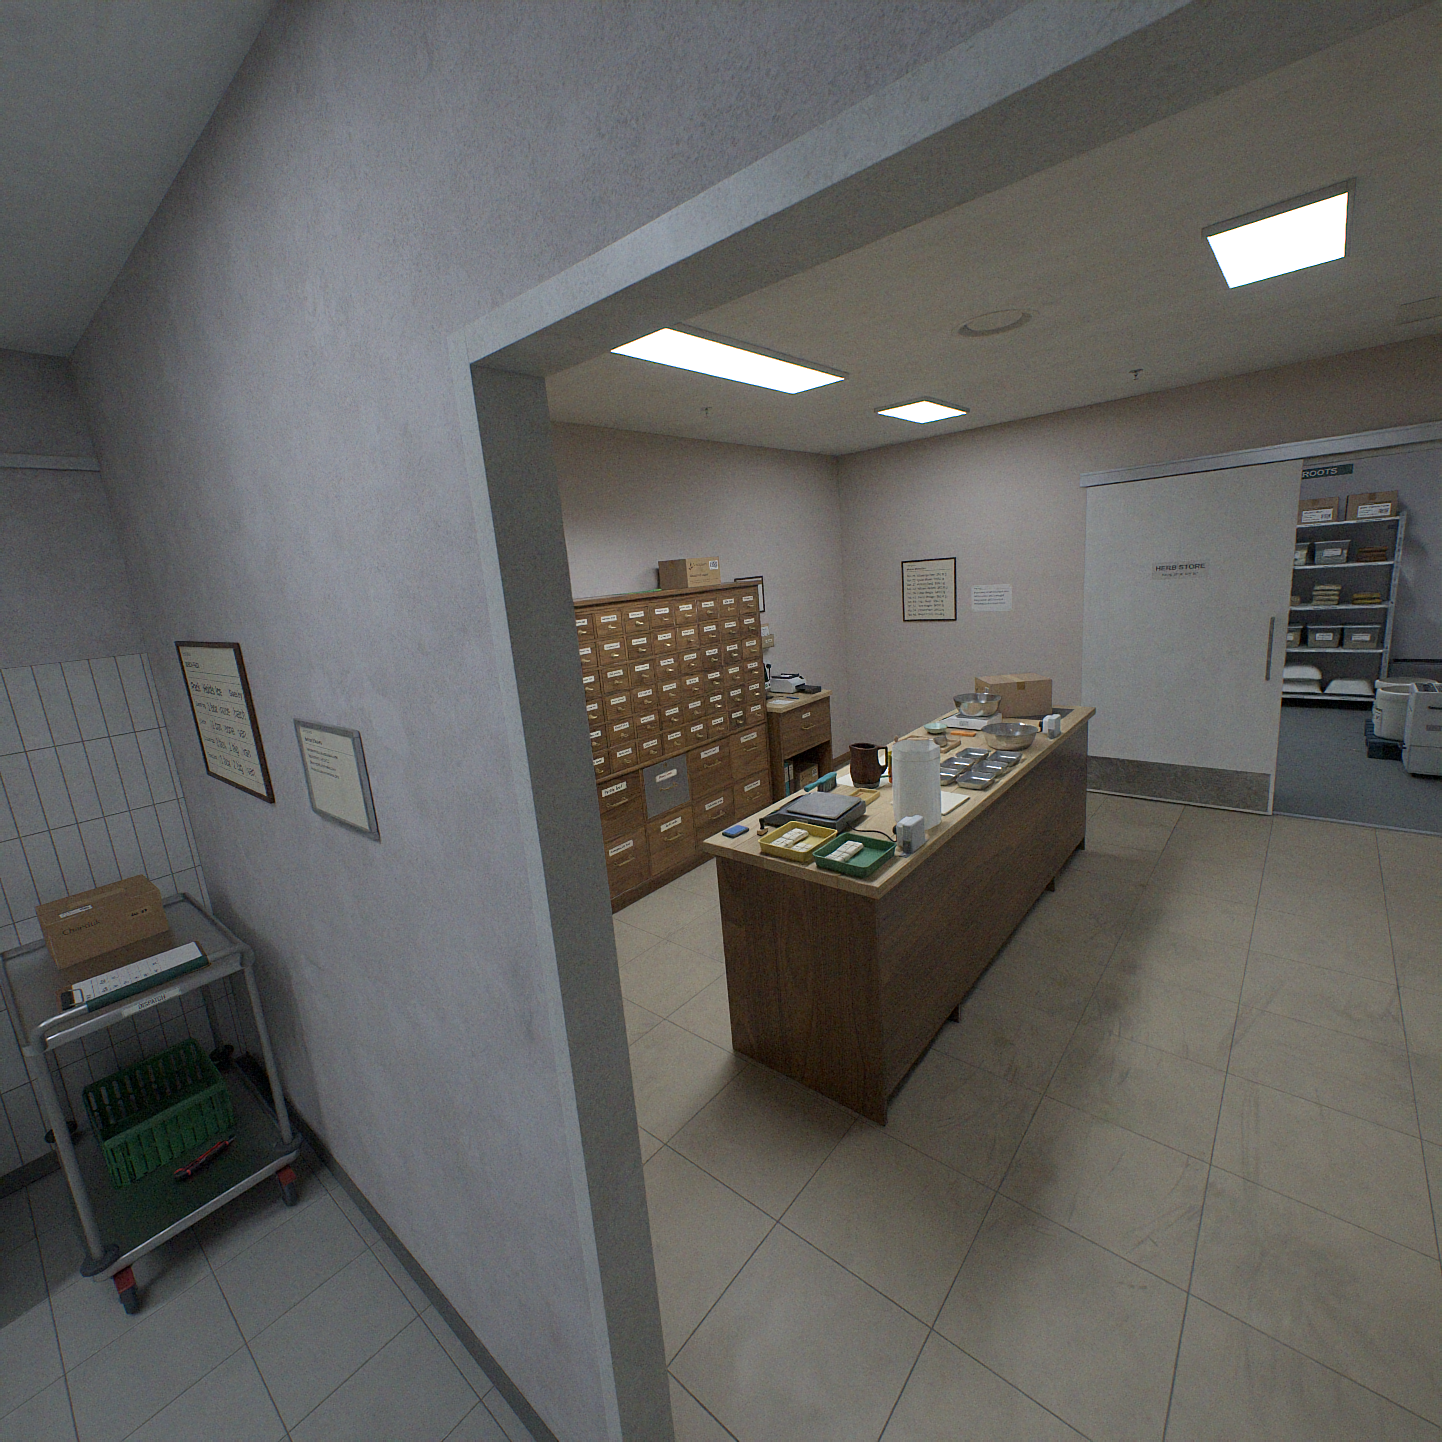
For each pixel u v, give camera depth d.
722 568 4.769
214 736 2.075
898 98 0.485
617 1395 1.213
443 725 1.137
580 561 3.849
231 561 1.658
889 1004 2.206
